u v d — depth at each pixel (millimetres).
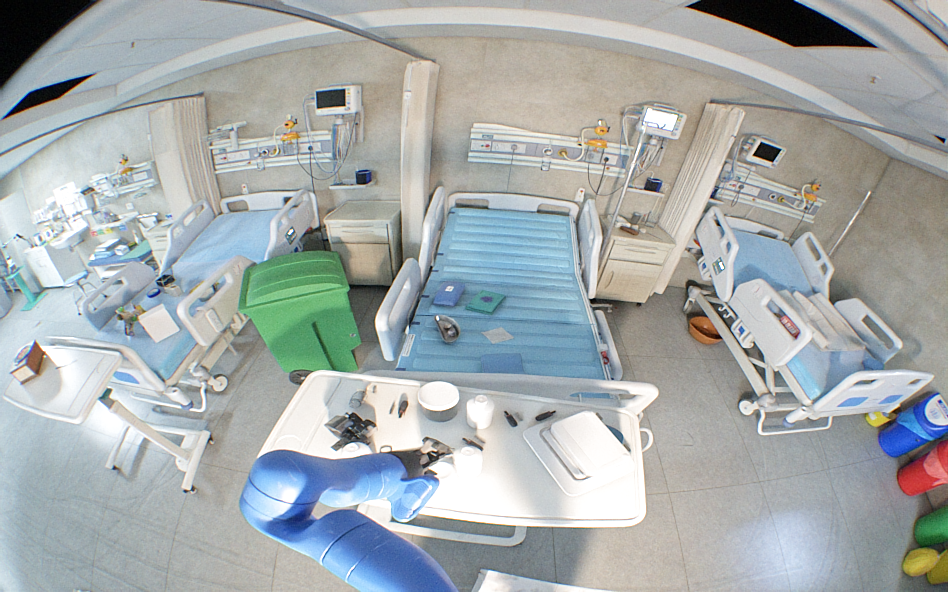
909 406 2005
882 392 1338
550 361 1515
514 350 1535
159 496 1116
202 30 540
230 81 1368
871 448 1945
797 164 2185
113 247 2154
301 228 2162
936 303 1799
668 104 1892
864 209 2435
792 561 1277
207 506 1180
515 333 1634
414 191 2161
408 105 1540
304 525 249
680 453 1855
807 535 1406
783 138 2002
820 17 375
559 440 814
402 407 869
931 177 1540
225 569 949
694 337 2730
